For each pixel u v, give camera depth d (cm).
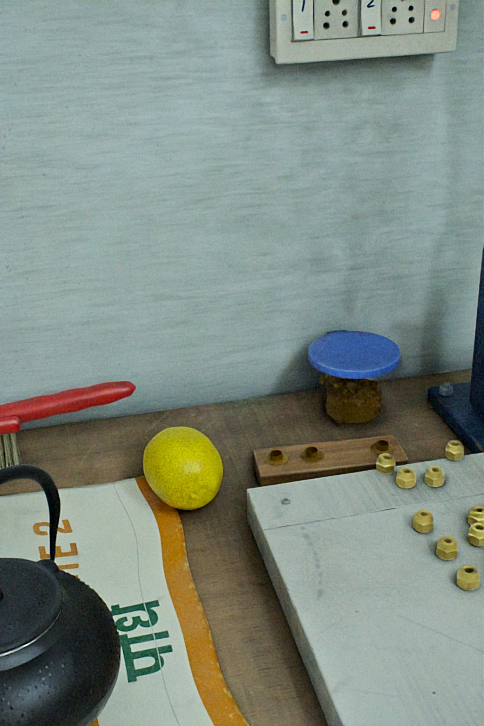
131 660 75.4
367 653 70.5
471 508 83.5
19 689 61.6
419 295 112.9
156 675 73.8
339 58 94.6
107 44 93.0
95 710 64.8
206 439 92.0
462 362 118.4
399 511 85.8
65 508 93.6
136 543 88.5
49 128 95.2
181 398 111.9
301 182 103.5
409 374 117.4
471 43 100.9
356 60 99.0
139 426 107.4
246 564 85.6
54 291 102.7
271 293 108.5
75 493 95.7
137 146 97.9
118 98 95.4
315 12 92.1
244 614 79.8
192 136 98.7
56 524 70.9
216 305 107.7
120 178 99.0
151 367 109.2
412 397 111.4
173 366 109.8
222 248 104.8
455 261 112.0
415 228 108.9
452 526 83.7
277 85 98.4
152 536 89.3
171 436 90.9
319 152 102.5
